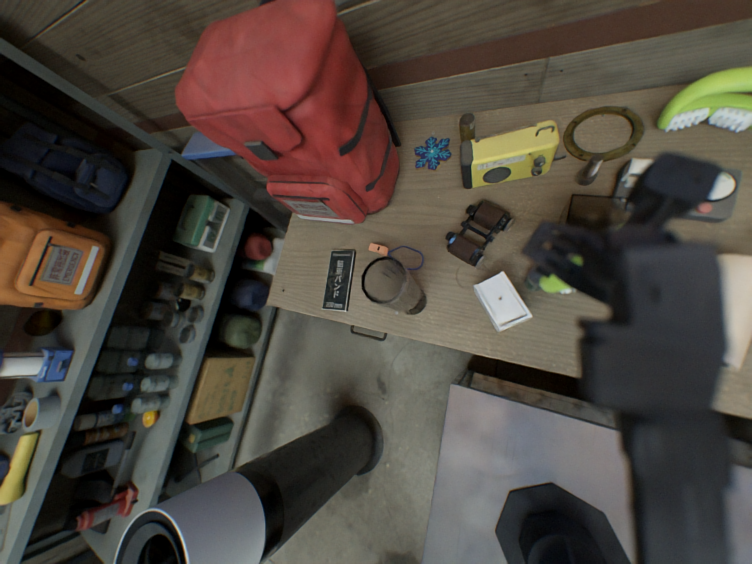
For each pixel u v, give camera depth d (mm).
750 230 421
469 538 562
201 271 1285
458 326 557
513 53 520
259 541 628
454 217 617
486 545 548
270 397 1636
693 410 164
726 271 373
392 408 1338
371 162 537
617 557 468
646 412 176
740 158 446
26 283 795
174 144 1167
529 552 462
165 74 780
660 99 511
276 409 1599
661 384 170
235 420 1577
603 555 475
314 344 1603
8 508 867
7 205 785
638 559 190
